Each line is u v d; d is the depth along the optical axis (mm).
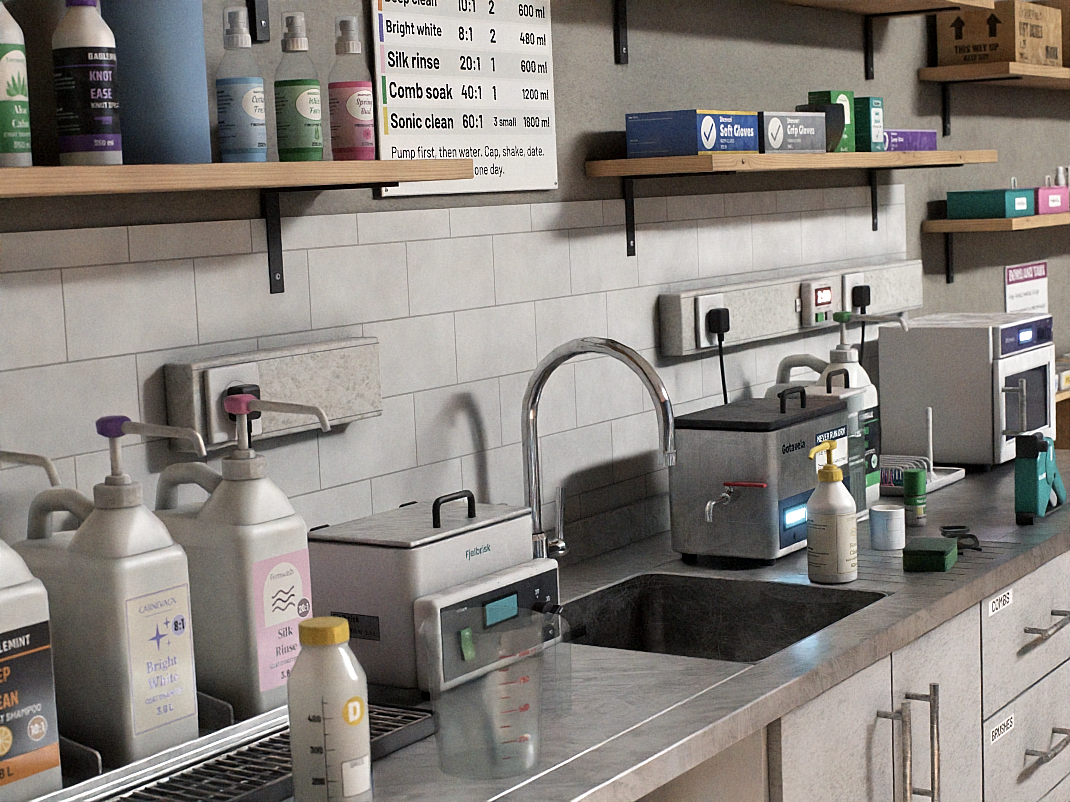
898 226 3850
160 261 2098
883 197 3782
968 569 2655
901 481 3321
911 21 3901
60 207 1982
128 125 1910
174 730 1821
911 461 3347
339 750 1623
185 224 2129
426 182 2498
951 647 2577
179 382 2093
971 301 4229
